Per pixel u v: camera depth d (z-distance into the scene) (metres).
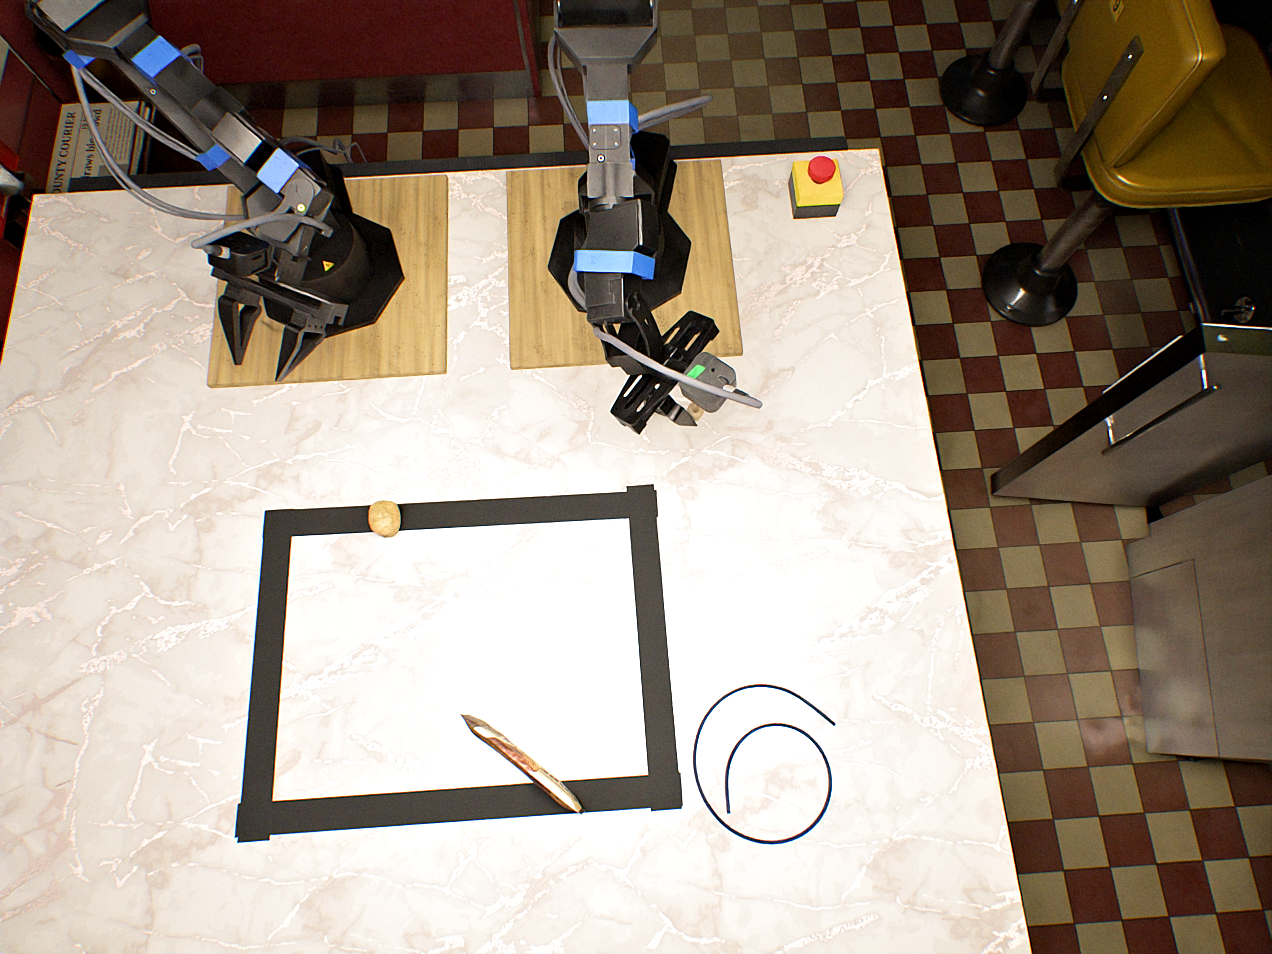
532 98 2.289
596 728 1.003
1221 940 1.643
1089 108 1.379
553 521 1.085
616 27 0.773
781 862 0.958
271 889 0.946
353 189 1.232
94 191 1.247
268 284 1.170
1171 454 1.508
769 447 1.119
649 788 0.982
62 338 1.166
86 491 1.095
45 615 1.043
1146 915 1.656
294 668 1.024
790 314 1.184
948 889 0.950
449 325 1.175
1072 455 1.555
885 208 1.241
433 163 1.266
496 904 0.942
